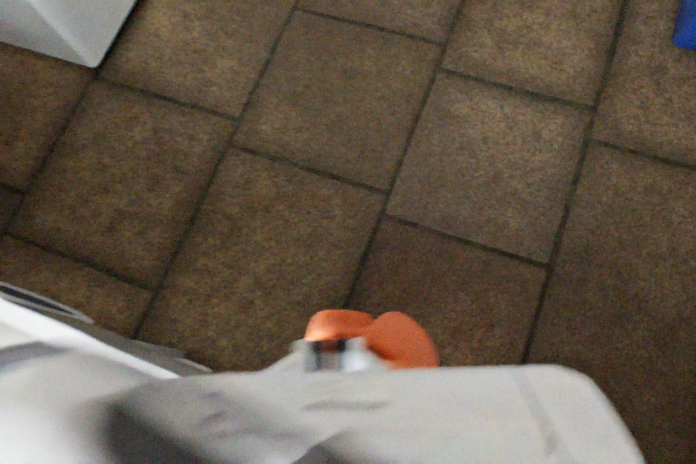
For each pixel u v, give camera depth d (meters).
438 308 1.616
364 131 1.828
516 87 1.821
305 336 1.633
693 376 1.484
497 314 1.592
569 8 1.891
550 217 1.666
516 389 0.181
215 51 1.998
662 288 1.564
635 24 1.843
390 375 0.192
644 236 1.616
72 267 1.787
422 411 0.170
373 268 1.676
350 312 0.519
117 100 1.976
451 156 1.764
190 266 1.744
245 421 0.087
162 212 1.814
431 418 0.166
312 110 1.875
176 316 1.696
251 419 0.088
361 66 1.909
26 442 0.066
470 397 0.177
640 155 1.700
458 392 0.180
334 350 0.232
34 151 1.945
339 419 0.167
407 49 1.910
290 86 1.915
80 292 1.756
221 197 1.809
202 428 0.163
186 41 2.026
